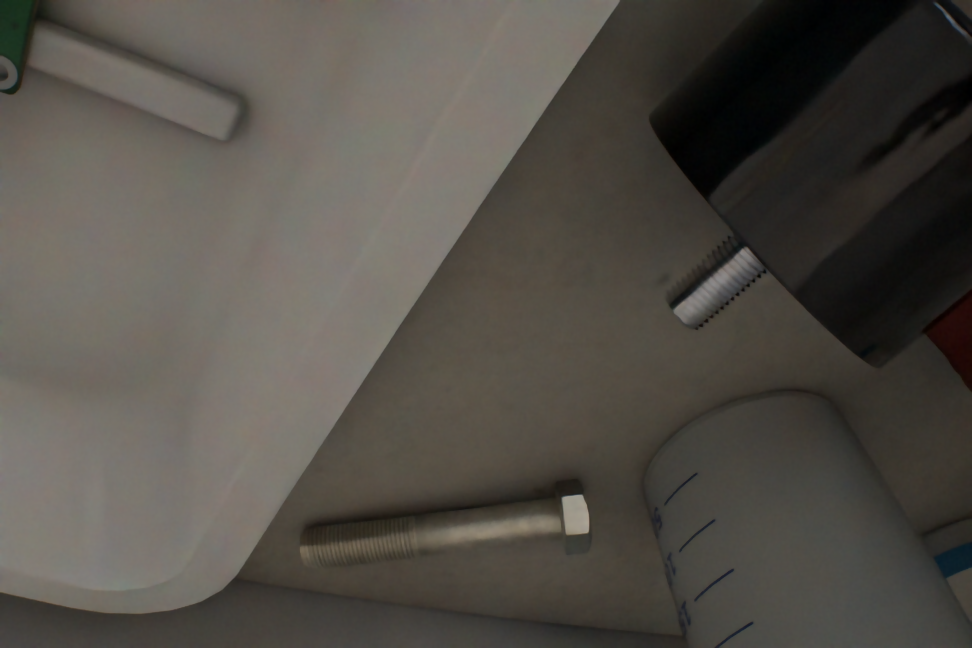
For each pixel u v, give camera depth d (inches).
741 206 4.06
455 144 3.71
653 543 10.01
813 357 7.85
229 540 5.74
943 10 3.42
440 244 4.10
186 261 5.91
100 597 6.14
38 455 6.39
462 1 3.64
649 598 11.14
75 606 6.20
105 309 6.12
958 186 3.61
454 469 8.34
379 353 4.59
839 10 3.77
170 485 6.46
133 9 4.53
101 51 4.52
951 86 3.45
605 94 5.52
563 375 7.53
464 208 3.97
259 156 5.35
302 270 4.76
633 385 7.76
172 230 5.70
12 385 6.46
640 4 5.07
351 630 9.74
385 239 4.04
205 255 5.89
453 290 6.62
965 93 3.43
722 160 4.13
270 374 4.93
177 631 8.58
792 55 3.93
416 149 3.76
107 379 6.65
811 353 7.80
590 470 8.67
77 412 6.73
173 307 6.20
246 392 5.28
